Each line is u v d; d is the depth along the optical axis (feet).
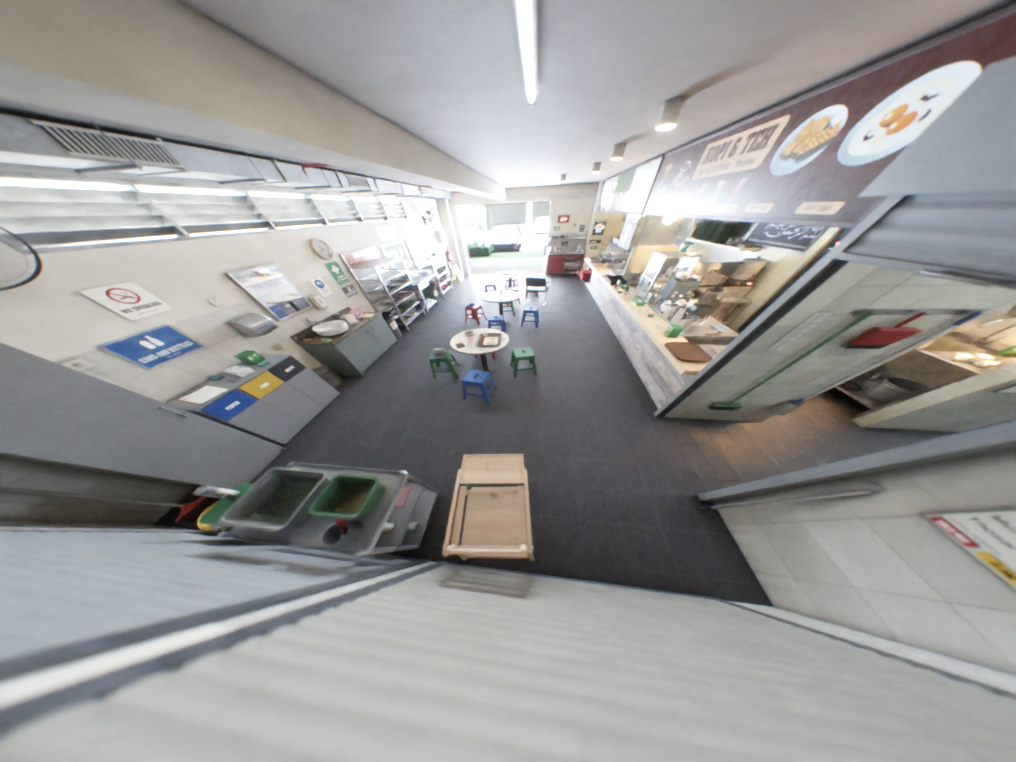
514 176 13.213
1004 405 5.821
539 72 3.196
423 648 1.417
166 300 5.854
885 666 1.961
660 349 7.650
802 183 4.102
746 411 7.195
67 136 3.817
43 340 4.411
